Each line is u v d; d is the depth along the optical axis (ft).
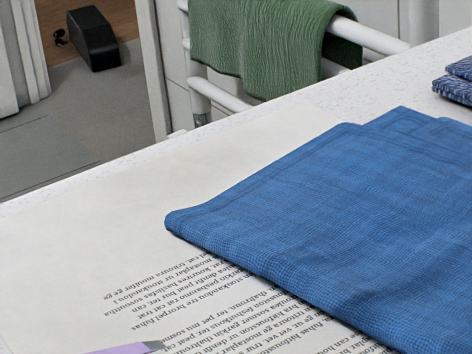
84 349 0.954
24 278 1.075
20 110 8.219
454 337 0.862
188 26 4.227
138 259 1.089
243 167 1.254
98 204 1.206
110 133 7.644
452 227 1.058
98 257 1.100
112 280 1.057
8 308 1.026
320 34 3.233
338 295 0.942
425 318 0.894
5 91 7.979
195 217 1.112
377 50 3.065
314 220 1.099
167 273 1.060
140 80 8.521
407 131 1.277
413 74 1.463
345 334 0.937
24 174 7.176
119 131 7.659
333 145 1.264
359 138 1.270
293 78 3.481
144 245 1.114
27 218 1.192
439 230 1.055
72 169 7.172
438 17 2.866
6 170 7.262
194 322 0.978
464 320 0.893
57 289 1.051
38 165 7.283
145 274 1.062
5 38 7.954
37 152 7.478
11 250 1.129
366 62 3.627
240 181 1.209
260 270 1.012
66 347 0.959
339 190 1.152
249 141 1.317
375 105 1.380
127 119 7.840
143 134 7.570
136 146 7.400
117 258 1.095
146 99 8.149
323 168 1.204
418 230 1.060
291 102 1.415
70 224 1.170
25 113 8.153
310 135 1.315
